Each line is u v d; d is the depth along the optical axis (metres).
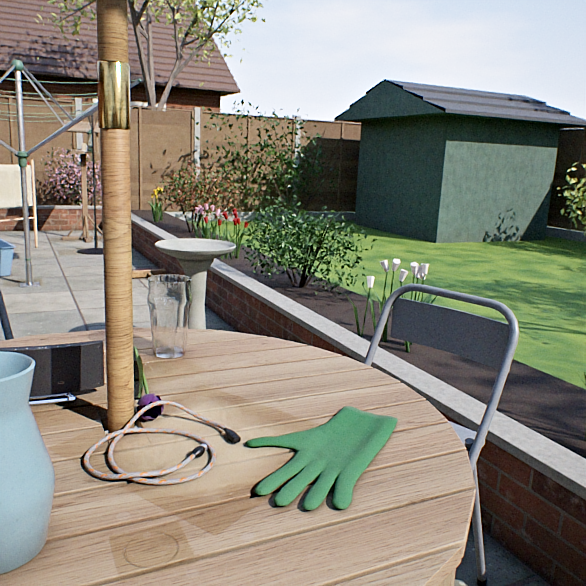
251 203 10.394
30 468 0.543
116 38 0.729
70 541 0.596
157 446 0.796
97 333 1.276
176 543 0.600
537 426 2.124
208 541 0.605
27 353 0.885
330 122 10.692
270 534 0.621
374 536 0.625
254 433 0.846
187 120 9.593
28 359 0.565
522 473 1.674
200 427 0.857
